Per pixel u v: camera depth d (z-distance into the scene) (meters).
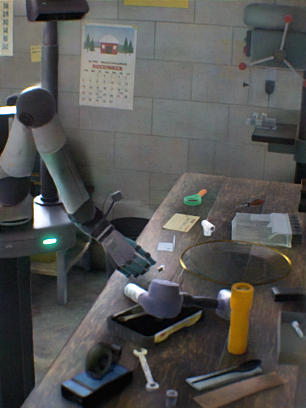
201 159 3.927
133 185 4.057
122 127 3.968
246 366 1.578
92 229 1.978
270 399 1.471
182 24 3.725
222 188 2.815
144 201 4.072
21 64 3.982
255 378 1.535
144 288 1.959
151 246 2.239
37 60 3.954
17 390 2.395
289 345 1.680
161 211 2.541
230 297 1.744
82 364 1.580
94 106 3.966
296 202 2.687
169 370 1.573
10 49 3.964
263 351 1.659
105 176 4.077
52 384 1.497
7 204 2.041
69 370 1.553
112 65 3.872
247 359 1.624
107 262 3.903
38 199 2.250
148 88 3.870
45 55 2.089
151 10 3.736
